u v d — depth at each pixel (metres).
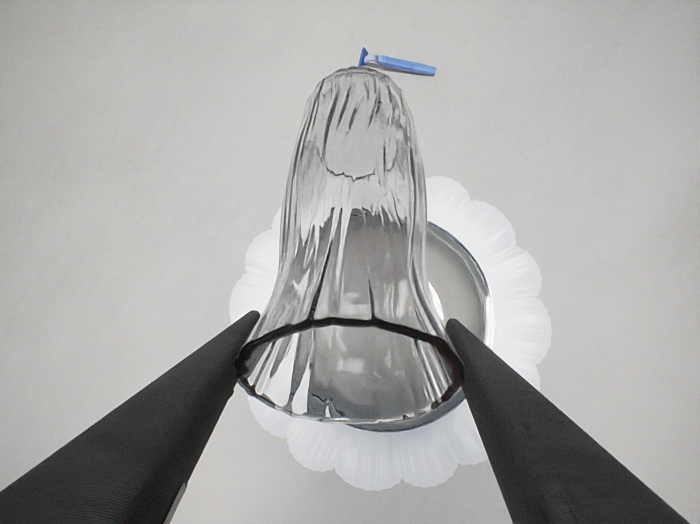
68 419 0.450
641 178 0.423
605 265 0.410
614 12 0.464
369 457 0.328
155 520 0.057
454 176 0.450
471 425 0.324
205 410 0.075
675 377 0.382
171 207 0.487
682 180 0.417
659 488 0.366
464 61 0.476
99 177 0.509
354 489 0.398
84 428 0.446
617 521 0.051
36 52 0.563
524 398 0.077
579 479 0.058
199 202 0.484
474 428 0.323
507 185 0.440
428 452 0.324
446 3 0.495
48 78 0.551
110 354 0.459
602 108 0.443
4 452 0.452
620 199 0.421
